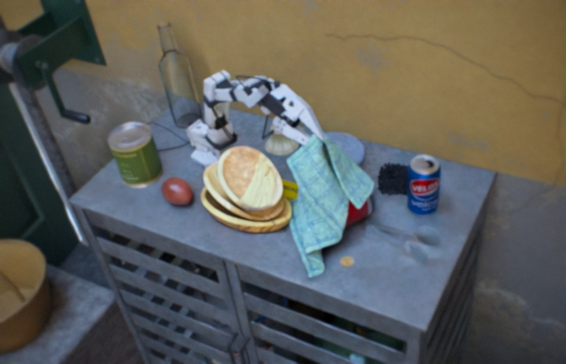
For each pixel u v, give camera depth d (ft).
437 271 3.886
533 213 4.583
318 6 4.359
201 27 5.030
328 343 5.392
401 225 4.209
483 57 3.993
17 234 7.582
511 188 4.538
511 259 4.979
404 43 4.210
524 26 3.736
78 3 5.512
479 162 4.530
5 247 6.109
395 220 4.250
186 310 7.613
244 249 4.200
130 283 5.239
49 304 5.977
